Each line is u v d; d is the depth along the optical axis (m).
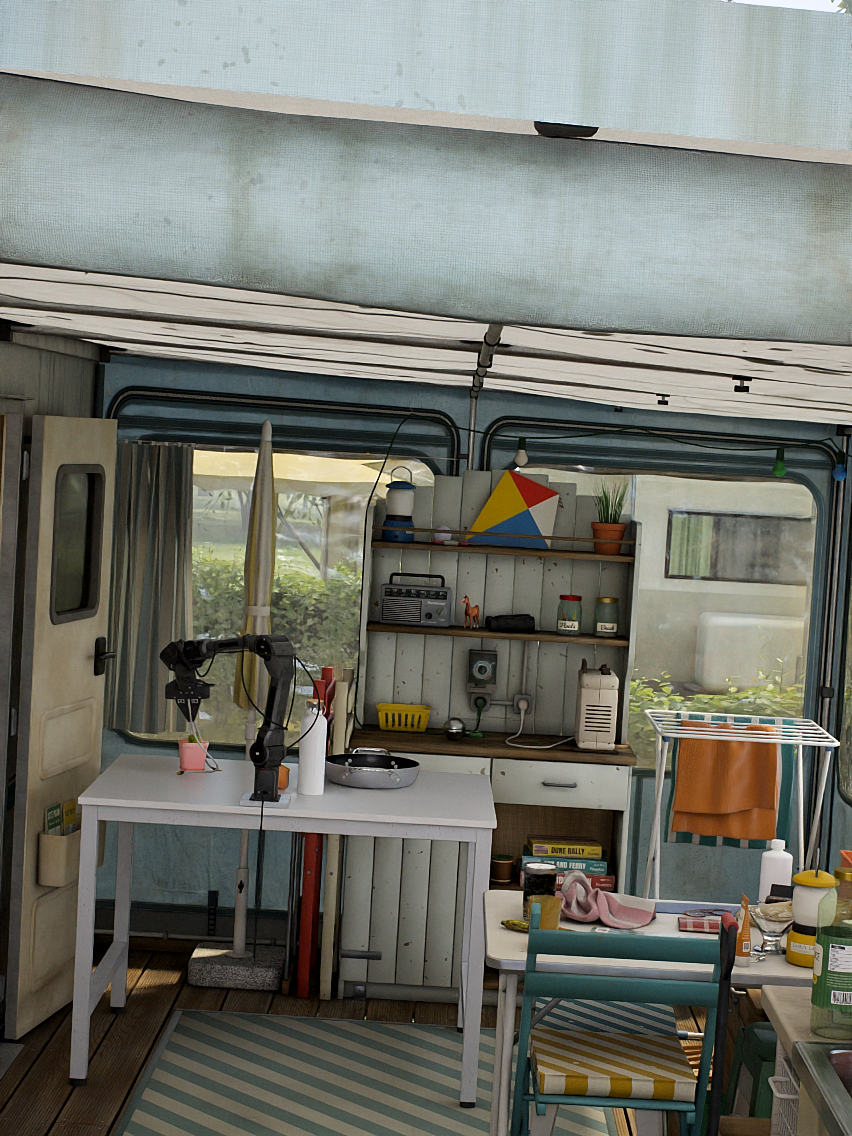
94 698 6.433
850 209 0.886
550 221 0.886
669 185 0.889
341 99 0.854
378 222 0.887
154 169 0.887
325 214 0.887
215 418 7.029
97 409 6.998
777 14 0.851
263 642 5.613
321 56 0.854
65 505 6.638
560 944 4.238
